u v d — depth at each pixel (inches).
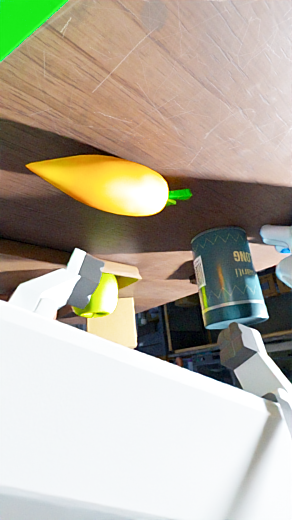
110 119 7.30
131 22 5.34
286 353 96.46
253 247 16.64
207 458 2.82
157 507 2.30
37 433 2.23
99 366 2.92
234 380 92.33
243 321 12.99
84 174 7.04
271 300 111.22
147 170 8.38
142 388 3.00
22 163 8.40
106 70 6.13
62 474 2.13
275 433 3.52
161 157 8.80
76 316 29.04
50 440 2.25
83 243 13.74
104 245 14.20
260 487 2.90
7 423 2.18
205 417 3.15
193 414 3.10
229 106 7.33
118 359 3.11
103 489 2.20
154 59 6.02
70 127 7.40
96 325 22.83
